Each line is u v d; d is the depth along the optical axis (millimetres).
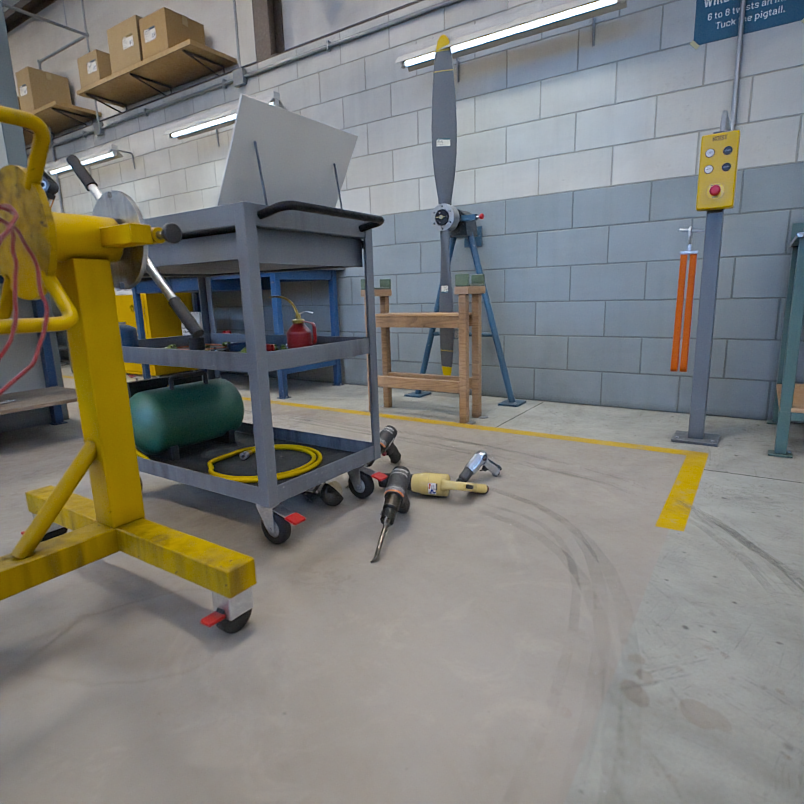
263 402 1363
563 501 1749
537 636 1072
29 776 788
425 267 3611
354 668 996
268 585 1291
